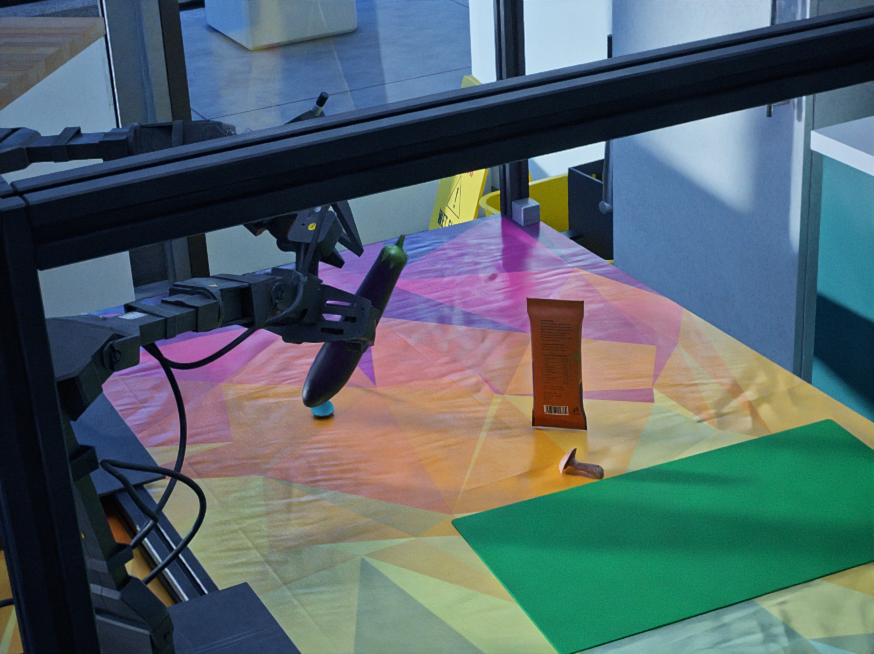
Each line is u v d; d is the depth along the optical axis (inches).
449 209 167.50
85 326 58.82
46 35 138.68
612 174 136.91
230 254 181.79
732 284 121.11
